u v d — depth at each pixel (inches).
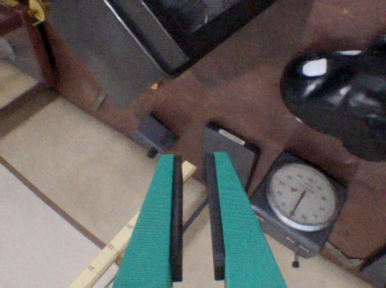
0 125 39.39
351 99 14.38
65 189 34.15
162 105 30.01
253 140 25.70
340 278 29.50
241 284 2.08
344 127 15.45
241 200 2.73
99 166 36.32
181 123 30.10
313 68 15.93
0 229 30.63
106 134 39.36
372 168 20.24
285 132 23.05
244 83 22.36
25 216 31.77
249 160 26.25
